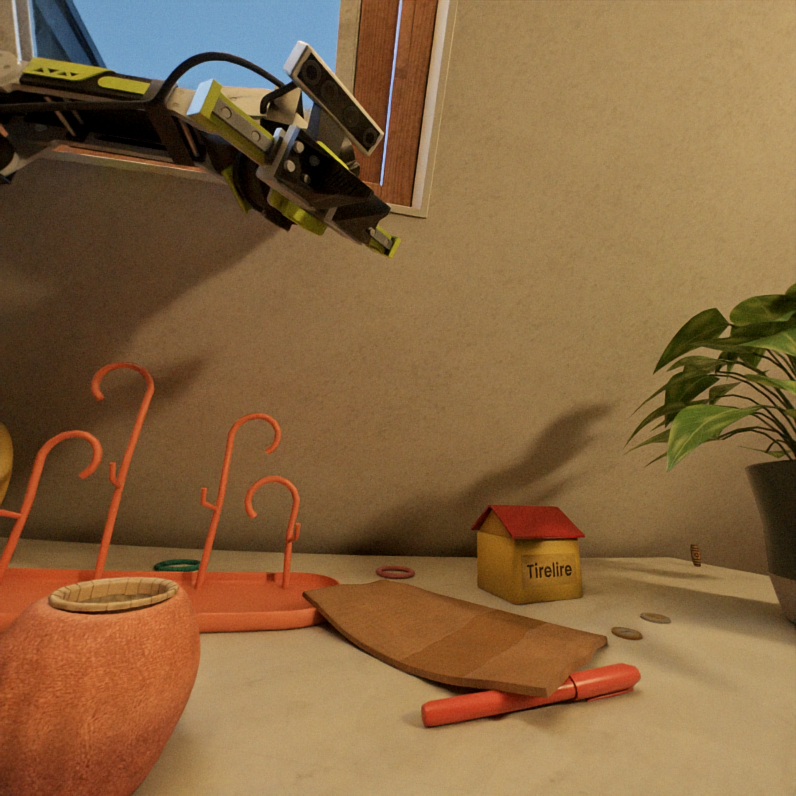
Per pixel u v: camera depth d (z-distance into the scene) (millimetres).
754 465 320
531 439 566
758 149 444
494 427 550
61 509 515
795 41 402
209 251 417
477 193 428
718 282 506
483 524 415
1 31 443
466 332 489
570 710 165
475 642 235
